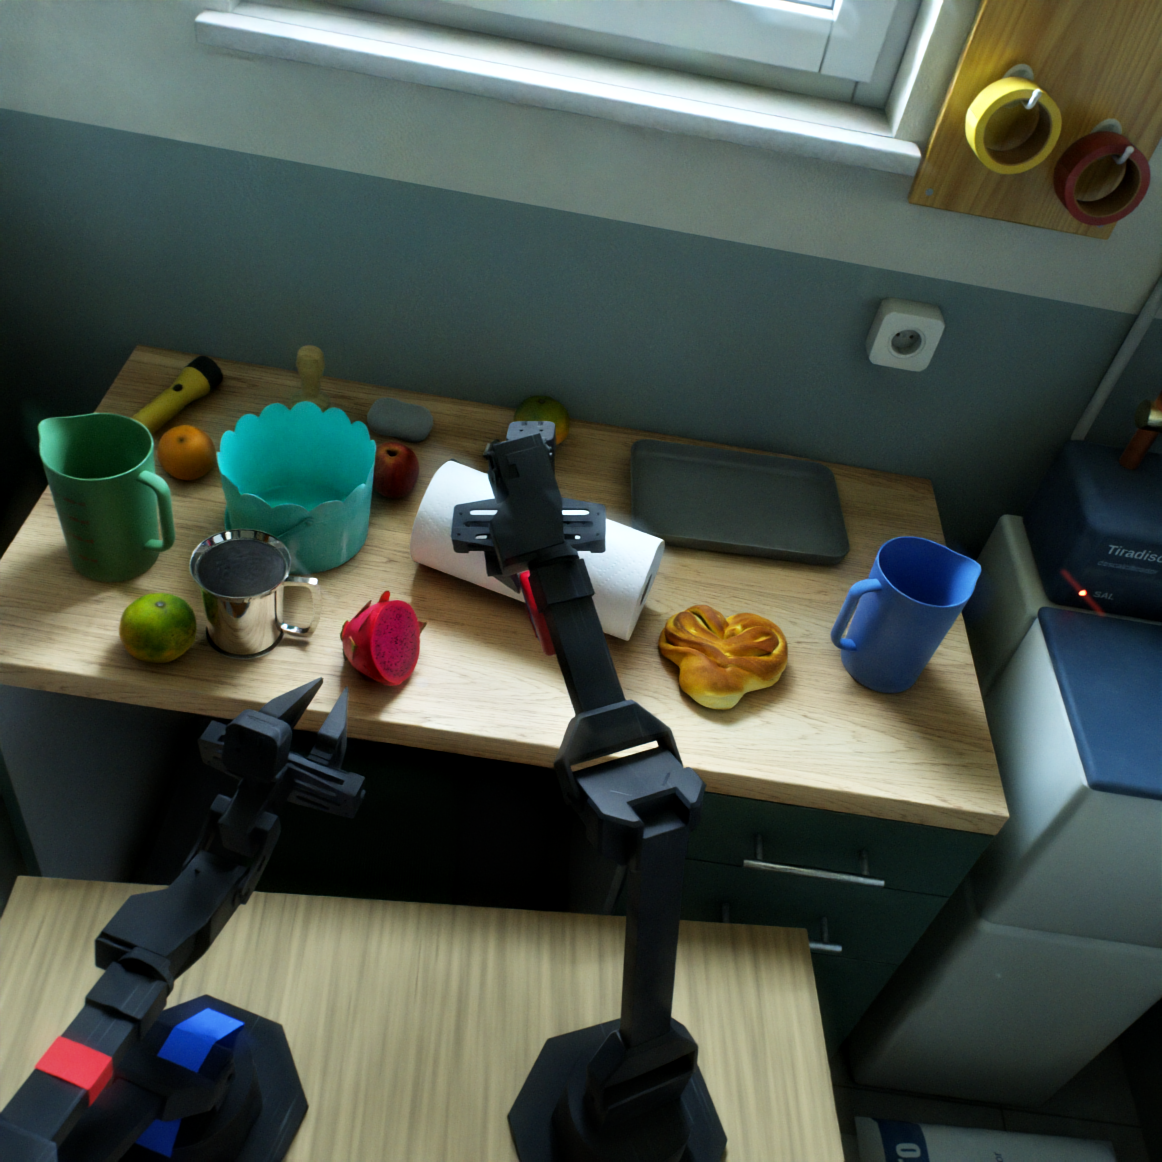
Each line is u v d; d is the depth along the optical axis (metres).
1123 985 1.649
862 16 1.353
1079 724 1.389
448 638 1.355
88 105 1.426
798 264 1.509
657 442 1.652
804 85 1.435
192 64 1.383
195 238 1.543
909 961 1.773
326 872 1.993
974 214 1.427
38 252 1.574
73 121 1.442
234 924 1.228
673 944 0.970
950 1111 1.946
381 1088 1.133
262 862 0.967
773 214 1.464
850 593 1.318
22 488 1.879
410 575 1.418
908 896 1.426
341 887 1.978
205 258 1.563
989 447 1.691
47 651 1.250
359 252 1.541
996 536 1.706
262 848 0.954
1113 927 1.548
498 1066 1.166
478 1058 1.169
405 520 1.486
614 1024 1.207
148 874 1.922
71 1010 1.139
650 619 1.430
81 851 1.720
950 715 1.395
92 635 1.275
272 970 1.199
